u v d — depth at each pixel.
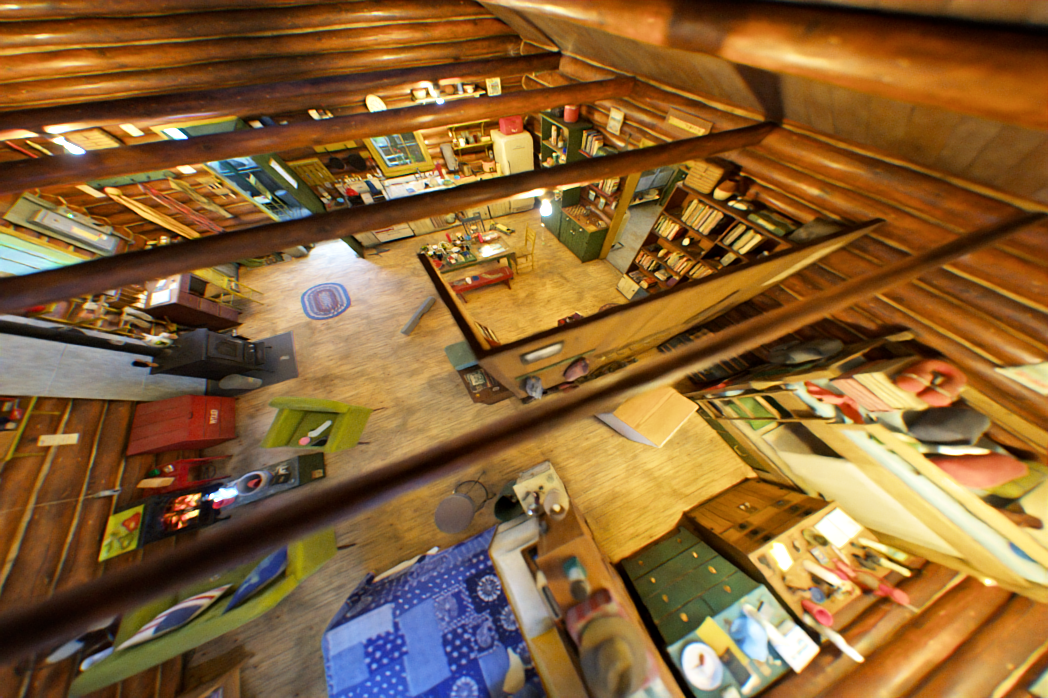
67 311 2.486
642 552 2.299
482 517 2.448
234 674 1.851
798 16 0.831
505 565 1.706
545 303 3.886
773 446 2.351
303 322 3.728
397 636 1.588
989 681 1.090
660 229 2.689
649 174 4.604
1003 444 1.578
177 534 2.208
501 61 2.676
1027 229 1.122
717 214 2.107
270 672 1.938
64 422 2.113
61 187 2.862
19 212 2.556
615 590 1.307
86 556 1.847
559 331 1.088
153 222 3.460
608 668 1.026
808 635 1.478
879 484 1.582
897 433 1.476
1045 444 1.404
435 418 2.961
